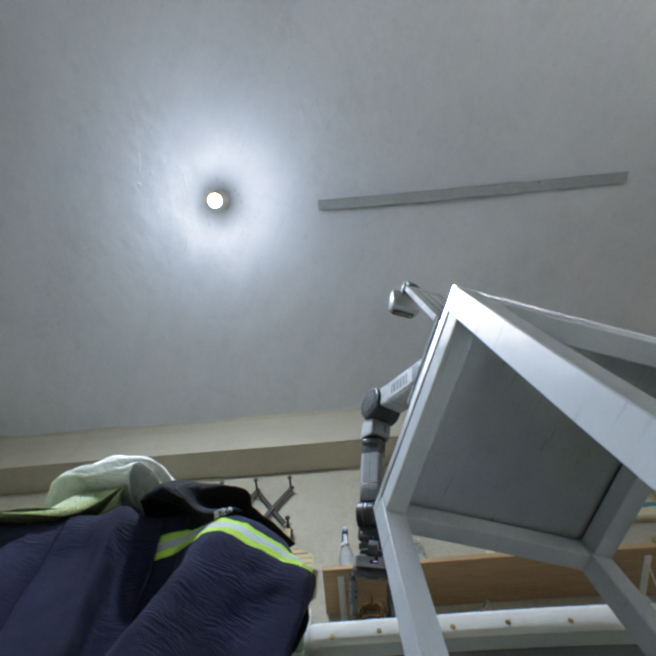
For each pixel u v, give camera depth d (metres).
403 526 0.709
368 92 2.096
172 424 2.621
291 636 0.637
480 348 0.688
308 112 2.119
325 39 2.030
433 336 0.933
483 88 2.099
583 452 0.748
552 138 2.171
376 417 1.345
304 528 1.963
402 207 2.265
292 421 2.550
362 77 2.077
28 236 2.281
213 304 2.404
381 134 2.153
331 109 2.116
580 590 1.532
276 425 2.522
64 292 2.372
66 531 0.859
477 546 0.760
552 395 0.386
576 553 0.767
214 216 2.264
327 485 2.233
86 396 2.563
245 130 2.141
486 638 0.794
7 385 2.535
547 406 0.720
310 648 0.799
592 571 0.761
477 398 0.714
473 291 0.656
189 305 2.405
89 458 2.352
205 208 2.251
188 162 2.182
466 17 2.011
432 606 0.576
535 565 1.497
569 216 2.287
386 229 2.298
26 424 2.612
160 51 2.035
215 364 2.514
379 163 2.195
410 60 2.059
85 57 2.039
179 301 2.397
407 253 2.337
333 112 2.120
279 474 2.354
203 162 2.182
